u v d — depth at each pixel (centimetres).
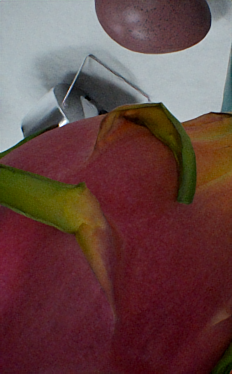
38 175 16.0
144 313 16.4
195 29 56.1
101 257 15.9
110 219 16.5
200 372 17.5
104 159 17.4
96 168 17.2
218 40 63.3
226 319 17.5
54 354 15.9
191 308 16.9
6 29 66.7
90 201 16.0
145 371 16.5
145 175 17.3
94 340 16.0
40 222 16.4
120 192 17.0
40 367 15.9
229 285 17.6
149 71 68.1
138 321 16.3
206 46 64.1
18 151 18.3
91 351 16.0
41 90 73.0
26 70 70.9
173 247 16.8
